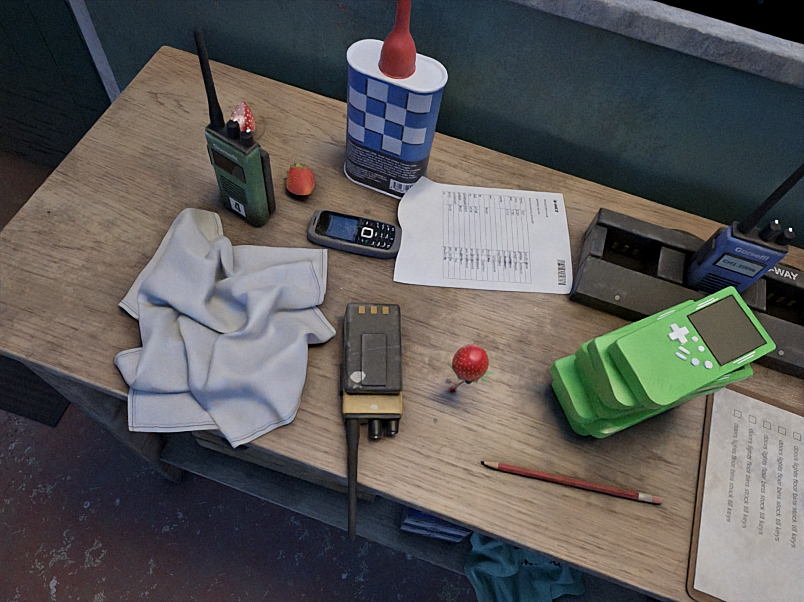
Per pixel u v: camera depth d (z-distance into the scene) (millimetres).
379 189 712
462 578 1232
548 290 668
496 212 716
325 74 807
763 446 597
